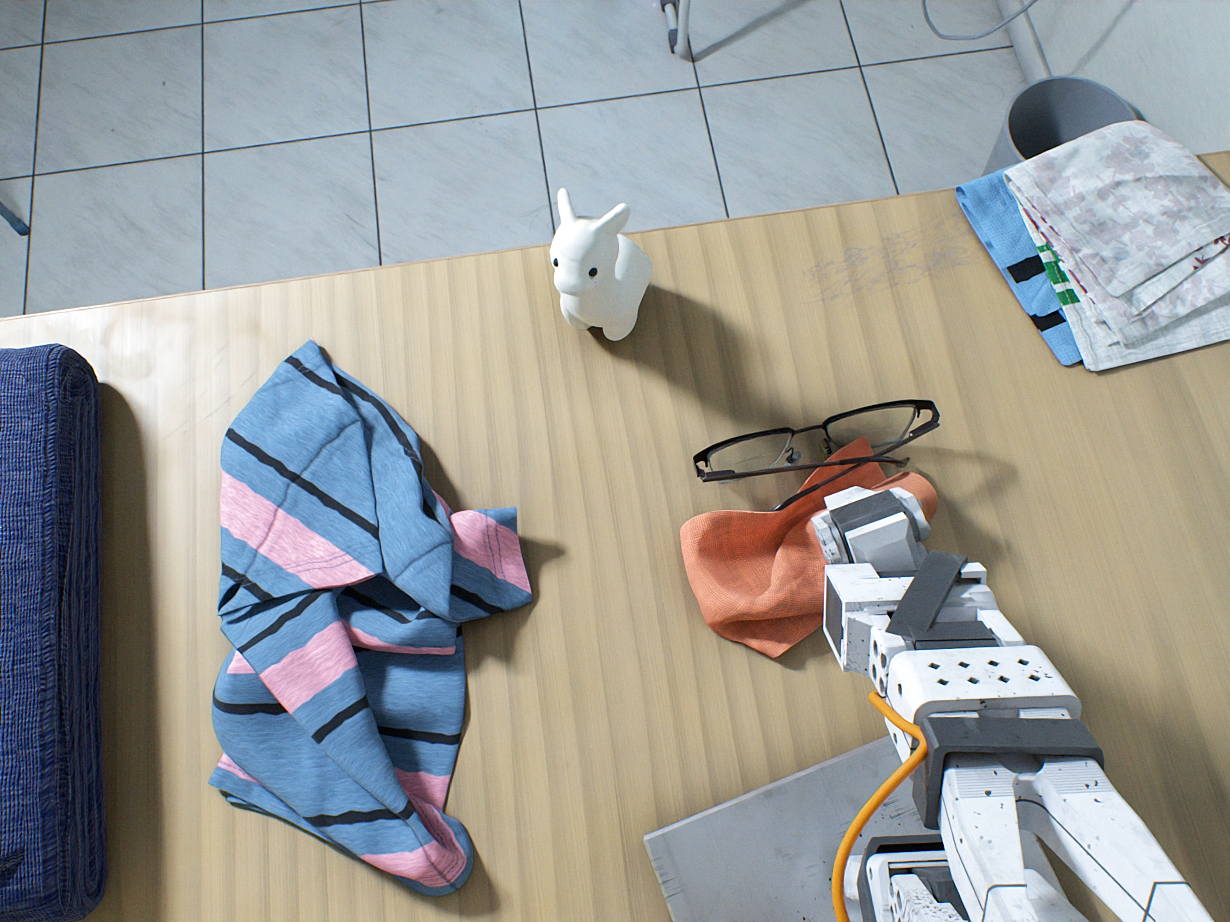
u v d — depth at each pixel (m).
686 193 1.687
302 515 0.528
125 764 0.504
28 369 0.528
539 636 0.524
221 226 1.677
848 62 1.780
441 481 0.555
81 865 0.466
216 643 0.525
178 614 0.531
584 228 0.465
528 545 0.541
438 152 1.724
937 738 0.292
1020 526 0.541
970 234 0.607
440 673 0.514
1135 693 0.509
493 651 0.521
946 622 0.357
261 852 0.488
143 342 0.588
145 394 0.576
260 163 1.721
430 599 0.501
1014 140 1.551
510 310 0.592
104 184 1.710
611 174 1.703
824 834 0.471
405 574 0.505
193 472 0.559
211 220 1.681
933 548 0.538
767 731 0.505
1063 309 0.582
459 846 0.481
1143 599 0.526
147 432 0.568
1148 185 0.599
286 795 0.480
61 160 1.729
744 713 0.508
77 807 0.469
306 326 0.591
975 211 0.603
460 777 0.499
